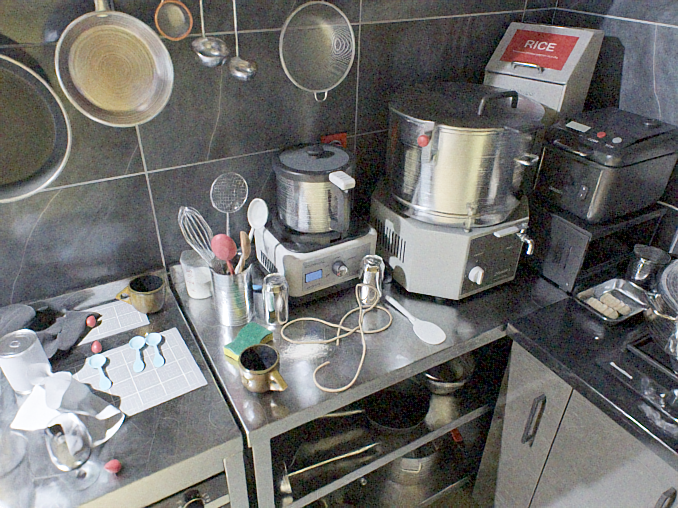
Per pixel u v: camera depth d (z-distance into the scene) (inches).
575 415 49.50
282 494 50.66
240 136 53.38
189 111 49.57
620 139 50.42
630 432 42.91
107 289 53.40
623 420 43.20
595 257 62.35
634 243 62.22
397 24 56.25
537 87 57.36
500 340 70.12
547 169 56.13
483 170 48.36
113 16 39.86
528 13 64.71
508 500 62.34
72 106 44.48
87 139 46.31
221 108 50.98
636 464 44.91
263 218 48.89
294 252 50.87
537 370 52.37
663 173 54.47
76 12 41.47
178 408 42.70
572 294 57.18
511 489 61.26
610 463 47.35
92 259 51.89
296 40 49.62
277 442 55.64
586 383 45.62
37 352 42.88
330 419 58.34
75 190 47.90
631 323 52.61
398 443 55.87
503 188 50.23
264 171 56.77
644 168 52.10
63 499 35.99
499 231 50.87
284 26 45.79
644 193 54.55
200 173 53.16
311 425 57.53
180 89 48.19
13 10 39.51
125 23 40.82
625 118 55.21
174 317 52.40
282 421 42.23
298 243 51.91
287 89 53.48
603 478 48.53
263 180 57.26
